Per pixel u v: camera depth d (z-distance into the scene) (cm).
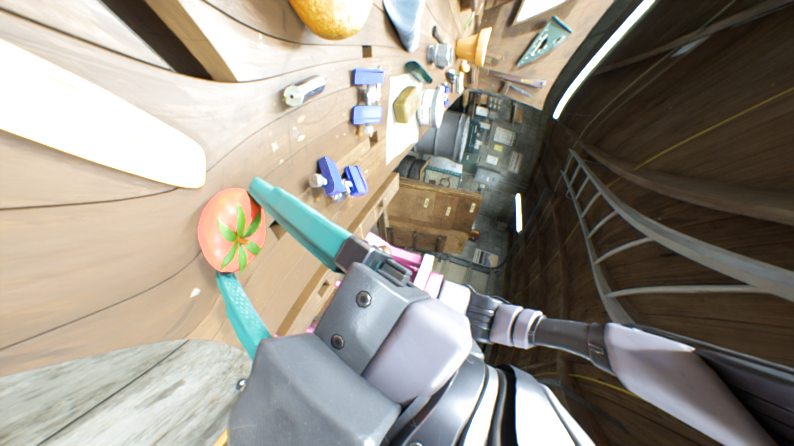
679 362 19.4
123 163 6.4
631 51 178.0
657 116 129.3
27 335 7.0
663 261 97.0
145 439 70.3
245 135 11.0
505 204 493.3
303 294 27.0
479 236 472.5
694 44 128.7
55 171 6.3
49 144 5.9
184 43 8.5
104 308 7.6
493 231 512.7
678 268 93.2
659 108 131.2
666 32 161.0
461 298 52.5
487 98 309.9
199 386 76.2
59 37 6.1
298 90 11.8
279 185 16.7
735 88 112.1
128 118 6.3
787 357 77.5
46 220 6.4
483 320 48.2
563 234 225.9
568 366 122.1
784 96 100.9
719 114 109.8
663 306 92.9
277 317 20.8
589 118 182.6
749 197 85.2
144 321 8.4
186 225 8.6
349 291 5.5
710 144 105.3
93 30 6.3
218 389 84.8
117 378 57.2
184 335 9.8
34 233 6.4
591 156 165.6
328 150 21.5
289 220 8.3
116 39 6.5
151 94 6.9
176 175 7.3
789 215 77.5
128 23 9.4
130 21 9.2
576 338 25.4
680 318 89.2
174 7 7.5
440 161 389.8
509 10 86.6
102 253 7.0
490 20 90.0
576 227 188.7
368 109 22.5
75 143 6.0
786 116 97.2
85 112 6.0
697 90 122.3
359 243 6.7
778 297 80.2
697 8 153.7
